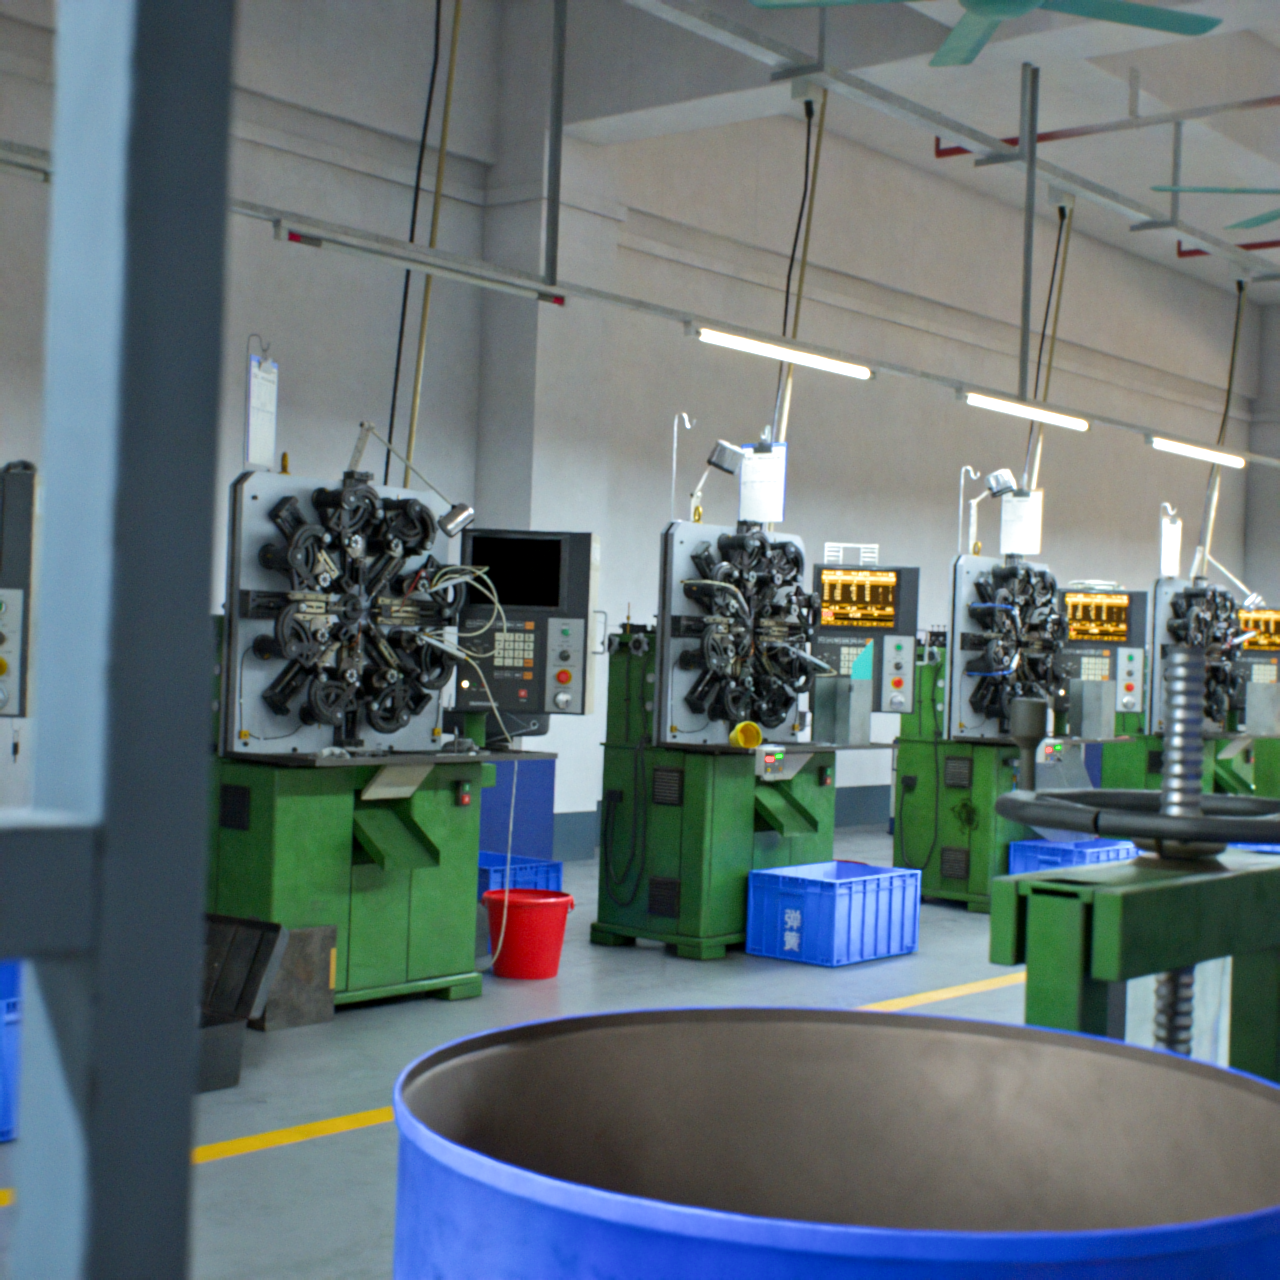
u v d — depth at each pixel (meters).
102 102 0.440
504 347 10.259
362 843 5.906
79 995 0.436
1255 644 11.320
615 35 9.822
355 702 6.037
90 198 0.442
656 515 11.551
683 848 7.328
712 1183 1.483
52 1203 0.441
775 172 12.252
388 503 6.219
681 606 7.439
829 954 7.191
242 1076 5.076
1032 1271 0.931
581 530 10.411
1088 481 15.748
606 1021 1.448
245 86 9.059
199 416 0.450
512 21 10.283
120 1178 0.439
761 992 6.612
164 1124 0.448
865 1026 1.497
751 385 12.236
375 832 5.997
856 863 8.285
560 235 10.223
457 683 6.493
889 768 13.584
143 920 0.442
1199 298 17.099
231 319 9.116
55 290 0.450
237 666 5.819
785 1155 1.494
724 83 9.369
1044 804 1.627
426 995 6.307
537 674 6.470
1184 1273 0.958
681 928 7.324
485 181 10.378
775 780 7.733
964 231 14.027
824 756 7.853
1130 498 16.333
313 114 9.463
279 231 5.581
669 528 7.433
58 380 0.448
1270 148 10.625
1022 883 1.542
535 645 6.471
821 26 7.489
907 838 9.185
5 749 8.266
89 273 0.441
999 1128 1.462
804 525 12.719
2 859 0.414
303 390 9.459
